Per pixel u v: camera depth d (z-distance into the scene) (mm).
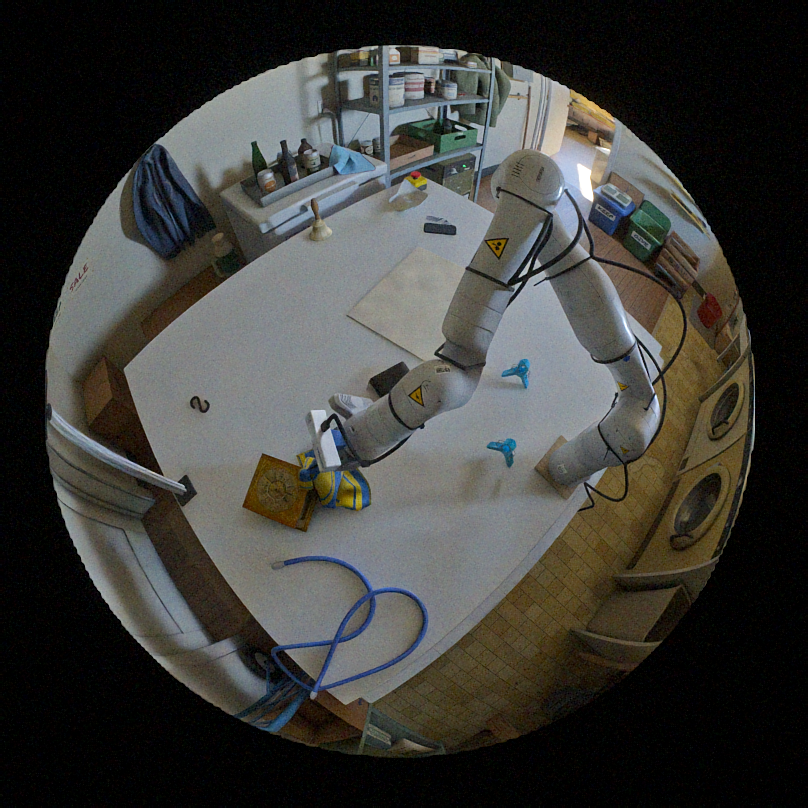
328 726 731
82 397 1186
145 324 1364
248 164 1237
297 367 869
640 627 785
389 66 861
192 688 490
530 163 327
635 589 1149
